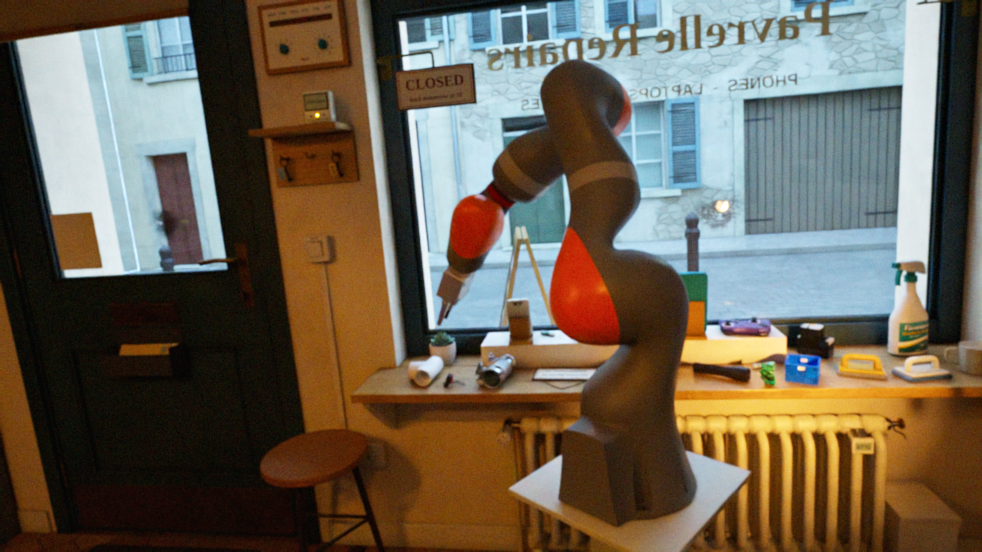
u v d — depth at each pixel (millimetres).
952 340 1564
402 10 1649
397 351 1746
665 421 925
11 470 2055
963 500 1533
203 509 1950
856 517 1420
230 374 1847
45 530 2063
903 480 1543
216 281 1788
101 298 1869
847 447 1445
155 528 1998
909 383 1312
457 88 1544
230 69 1658
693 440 1470
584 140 990
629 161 995
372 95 1644
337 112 1625
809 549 1455
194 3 1641
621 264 897
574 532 1552
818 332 1518
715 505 920
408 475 1794
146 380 1905
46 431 1977
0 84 1789
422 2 1636
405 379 1613
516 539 1759
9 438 2030
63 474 2008
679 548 823
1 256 1879
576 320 895
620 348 999
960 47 1440
